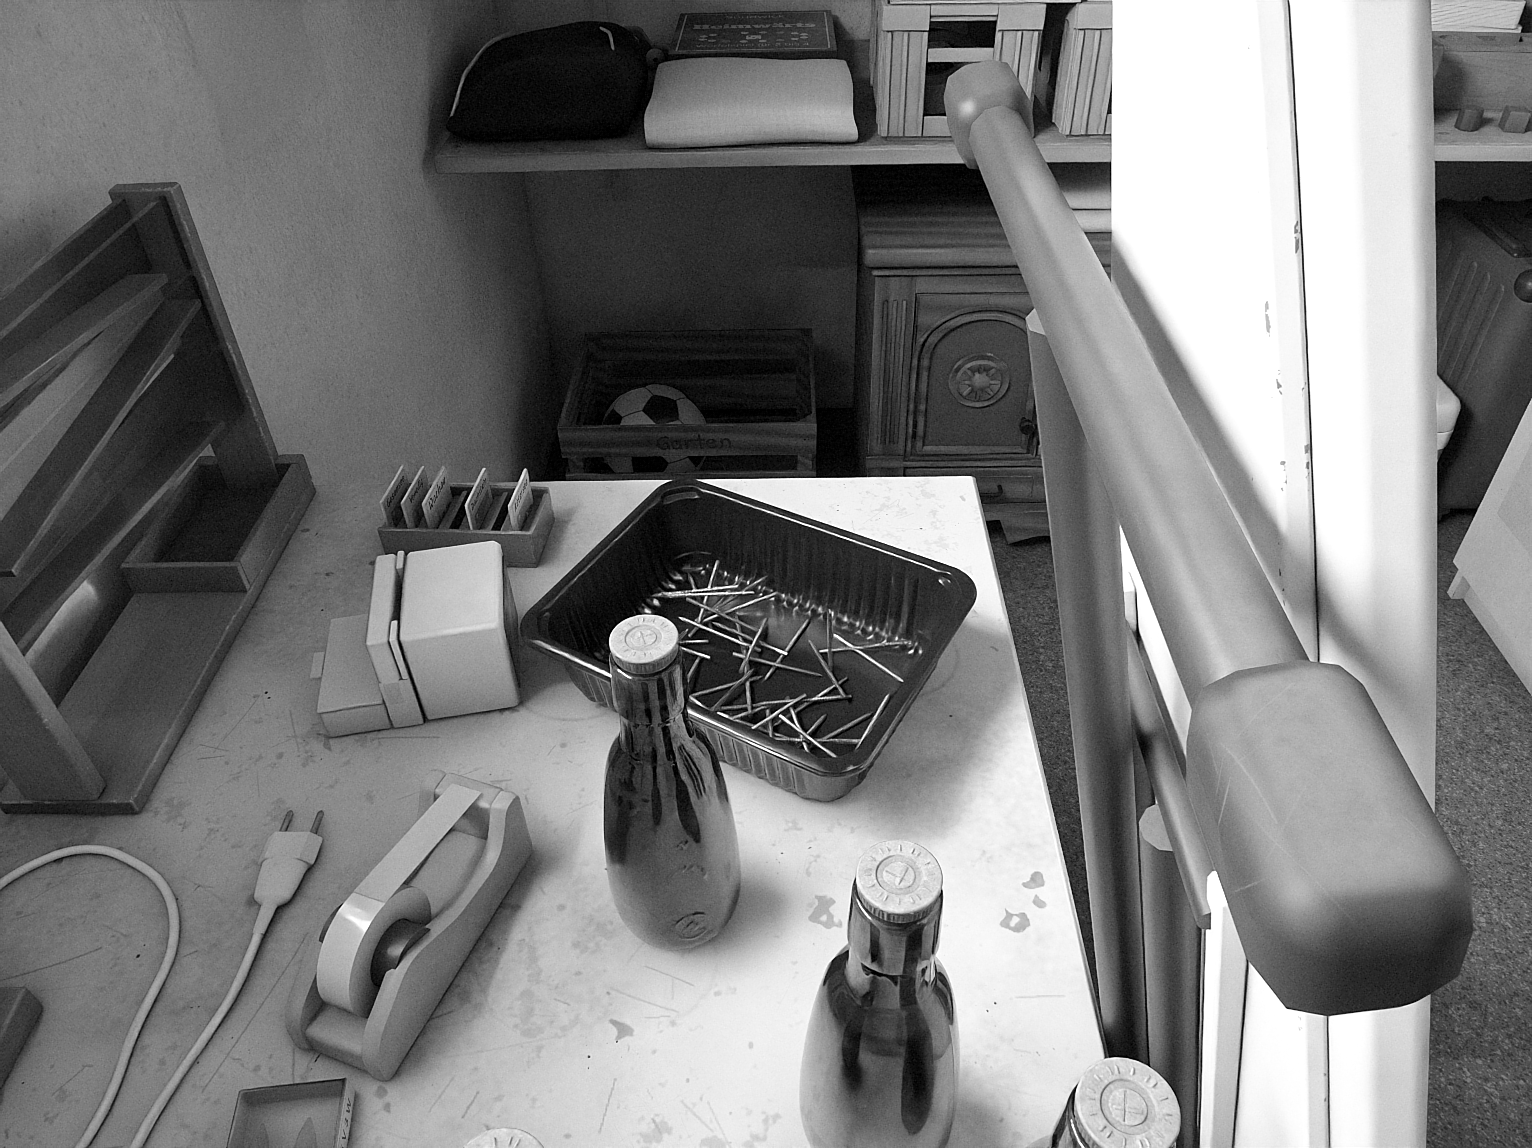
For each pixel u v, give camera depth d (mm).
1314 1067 310
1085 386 257
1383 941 140
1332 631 244
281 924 600
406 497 817
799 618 774
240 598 793
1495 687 1768
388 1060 522
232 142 1006
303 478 893
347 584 824
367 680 707
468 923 572
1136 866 453
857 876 372
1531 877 1490
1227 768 162
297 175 1143
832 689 721
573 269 2265
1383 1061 287
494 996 565
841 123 1488
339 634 741
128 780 663
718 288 2290
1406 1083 290
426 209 1557
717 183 2145
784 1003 559
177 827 652
